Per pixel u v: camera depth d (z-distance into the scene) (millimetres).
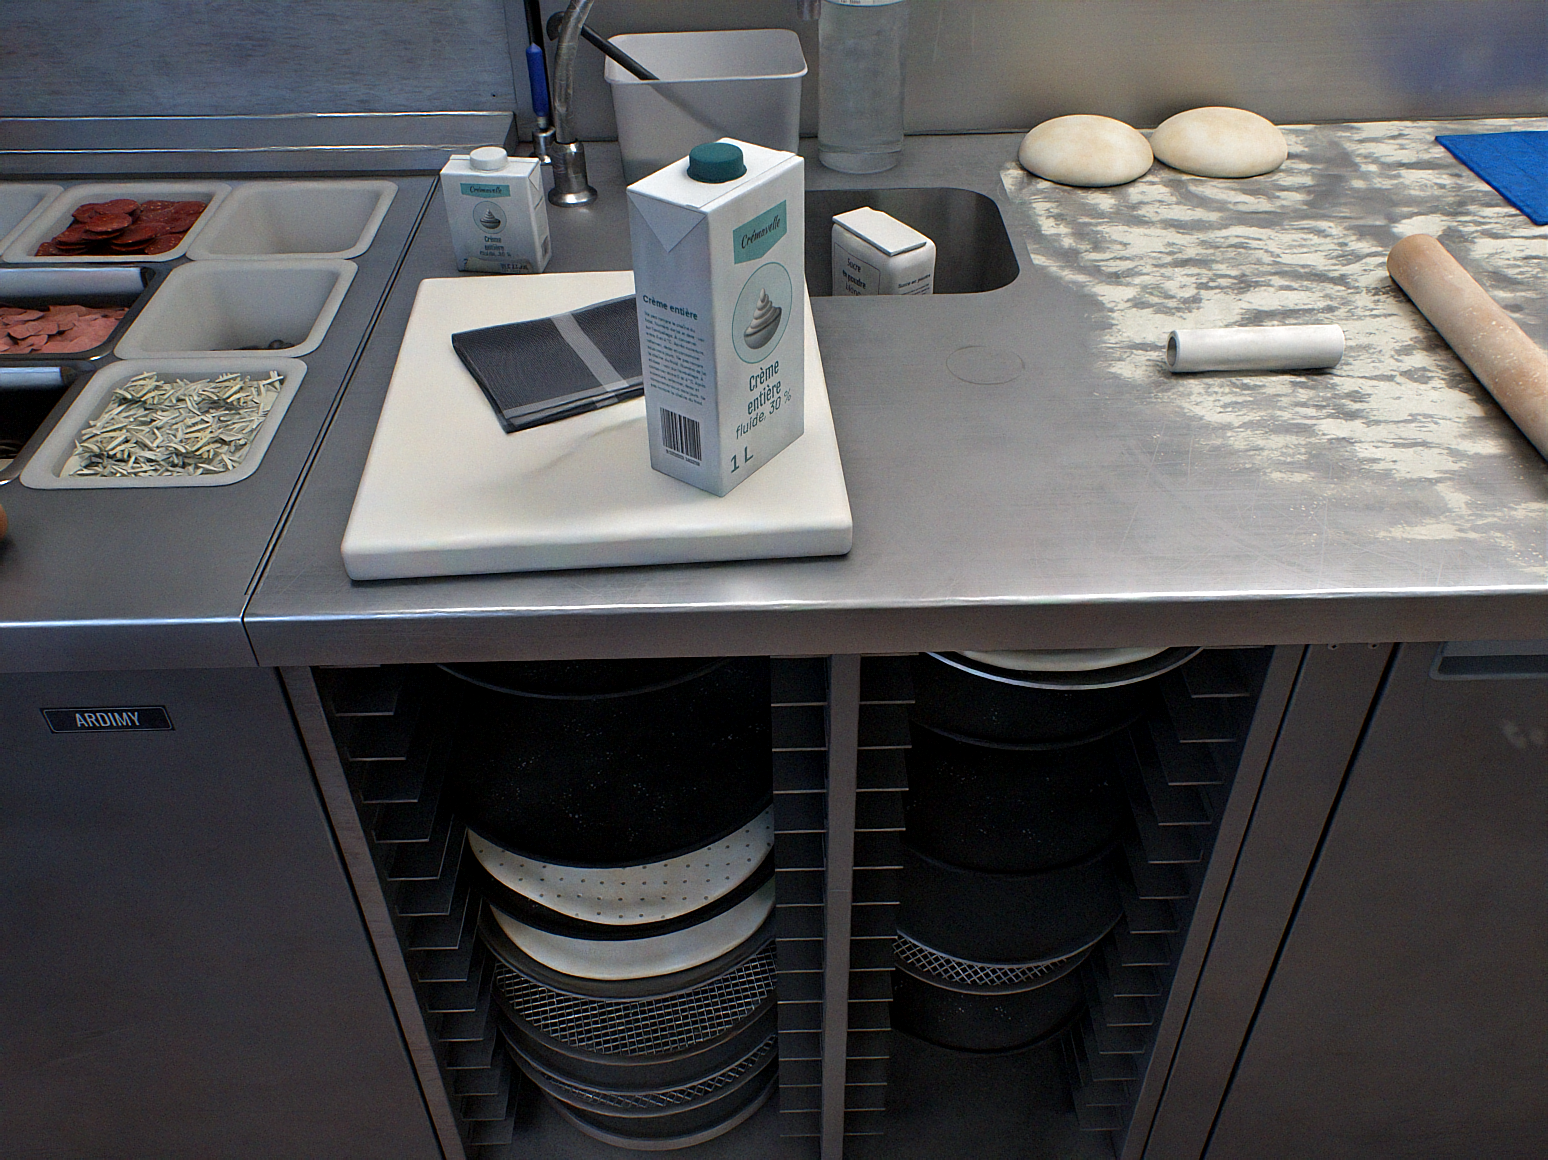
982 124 1401
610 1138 1313
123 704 882
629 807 1077
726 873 1124
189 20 1319
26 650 820
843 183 1308
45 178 1333
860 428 962
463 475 869
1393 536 853
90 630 811
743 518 828
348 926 1039
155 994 1091
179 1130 1227
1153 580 822
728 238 745
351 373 1034
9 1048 1136
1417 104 1398
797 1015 1183
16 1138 1229
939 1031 1268
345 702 920
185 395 1019
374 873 999
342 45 1336
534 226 1132
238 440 974
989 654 865
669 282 767
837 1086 1203
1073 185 1293
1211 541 852
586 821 1066
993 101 1386
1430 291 1049
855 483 908
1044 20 1336
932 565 837
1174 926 1090
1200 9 1332
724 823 1062
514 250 1147
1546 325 1064
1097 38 1348
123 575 840
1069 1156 1313
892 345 1056
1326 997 1125
